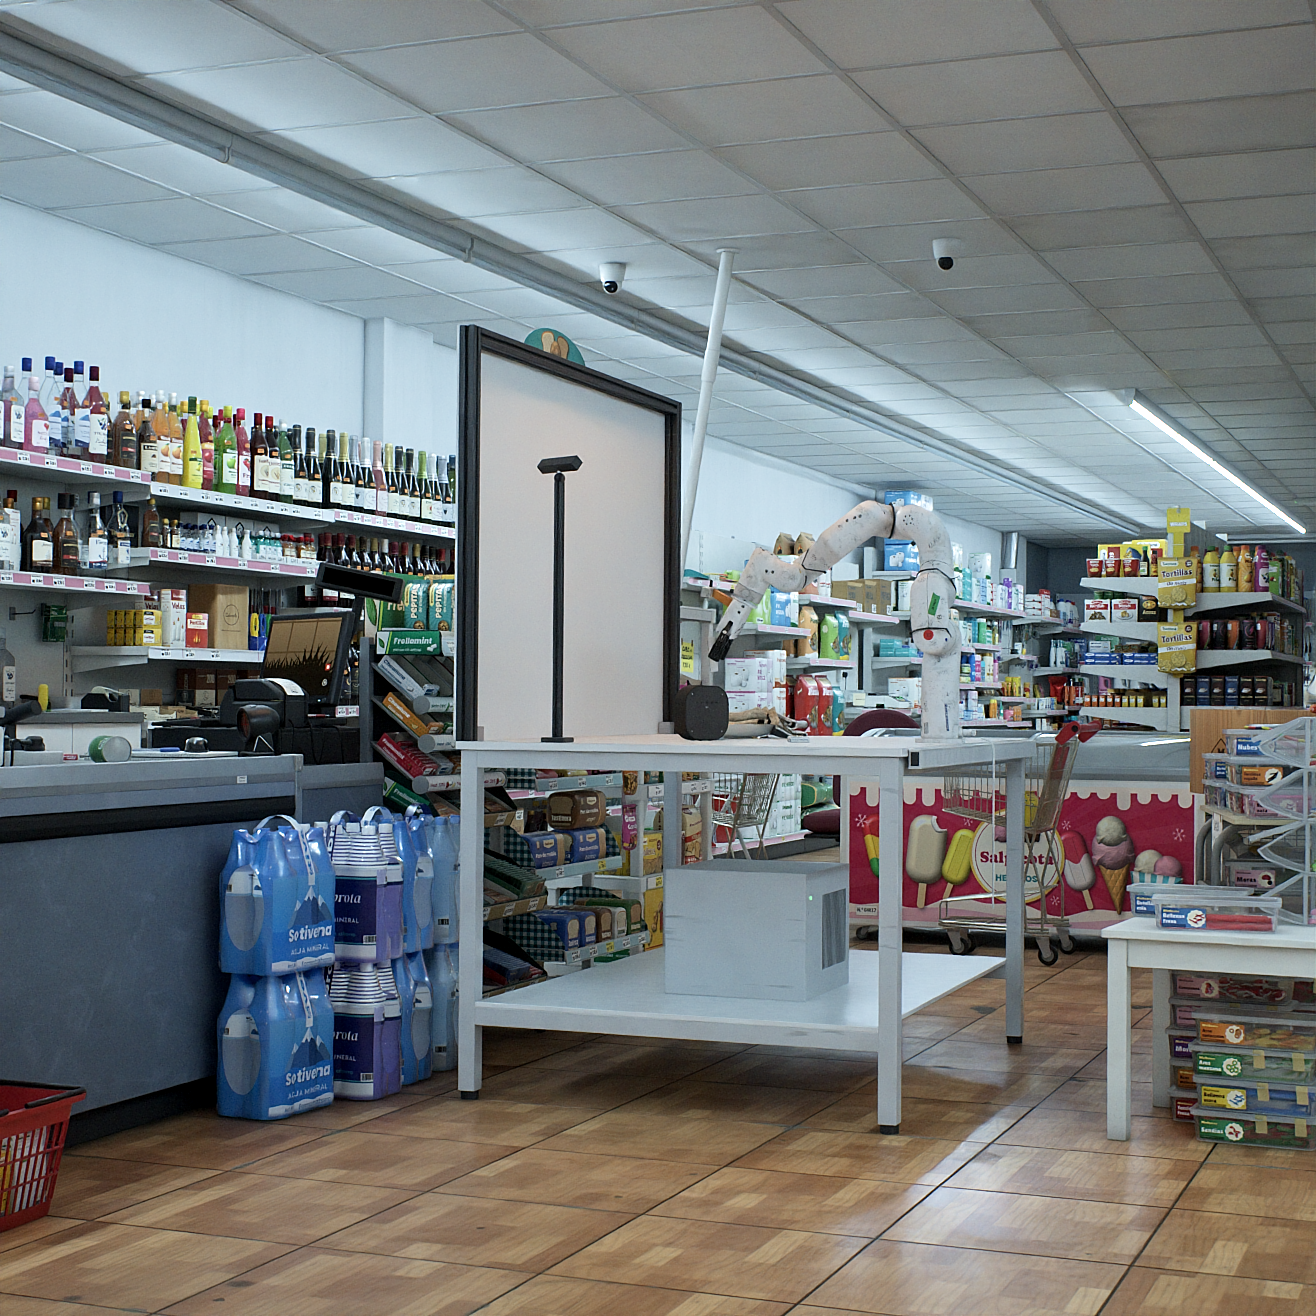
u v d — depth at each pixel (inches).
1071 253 309.56
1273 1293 137.69
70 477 278.75
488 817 238.97
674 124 241.54
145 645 285.31
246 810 199.24
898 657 627.84
